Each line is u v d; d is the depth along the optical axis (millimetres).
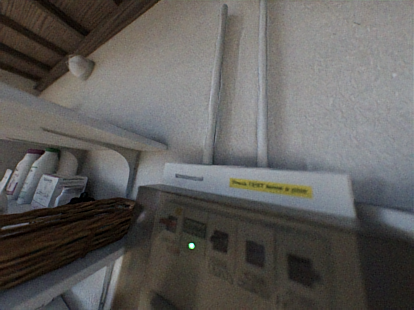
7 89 110
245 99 260
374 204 141
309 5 251
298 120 207
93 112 617
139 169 353
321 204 123
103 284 289
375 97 172
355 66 191
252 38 294
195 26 413
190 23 432
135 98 467
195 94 330
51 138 298
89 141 258
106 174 421
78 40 1006
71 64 754
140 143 253
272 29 276
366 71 184
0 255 117
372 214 129
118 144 292
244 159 229
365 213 137
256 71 266
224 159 247
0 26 919
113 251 204
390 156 152
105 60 746
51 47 1043
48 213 207
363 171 159
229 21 345
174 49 434
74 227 166
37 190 360
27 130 230
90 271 171
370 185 153
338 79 197
